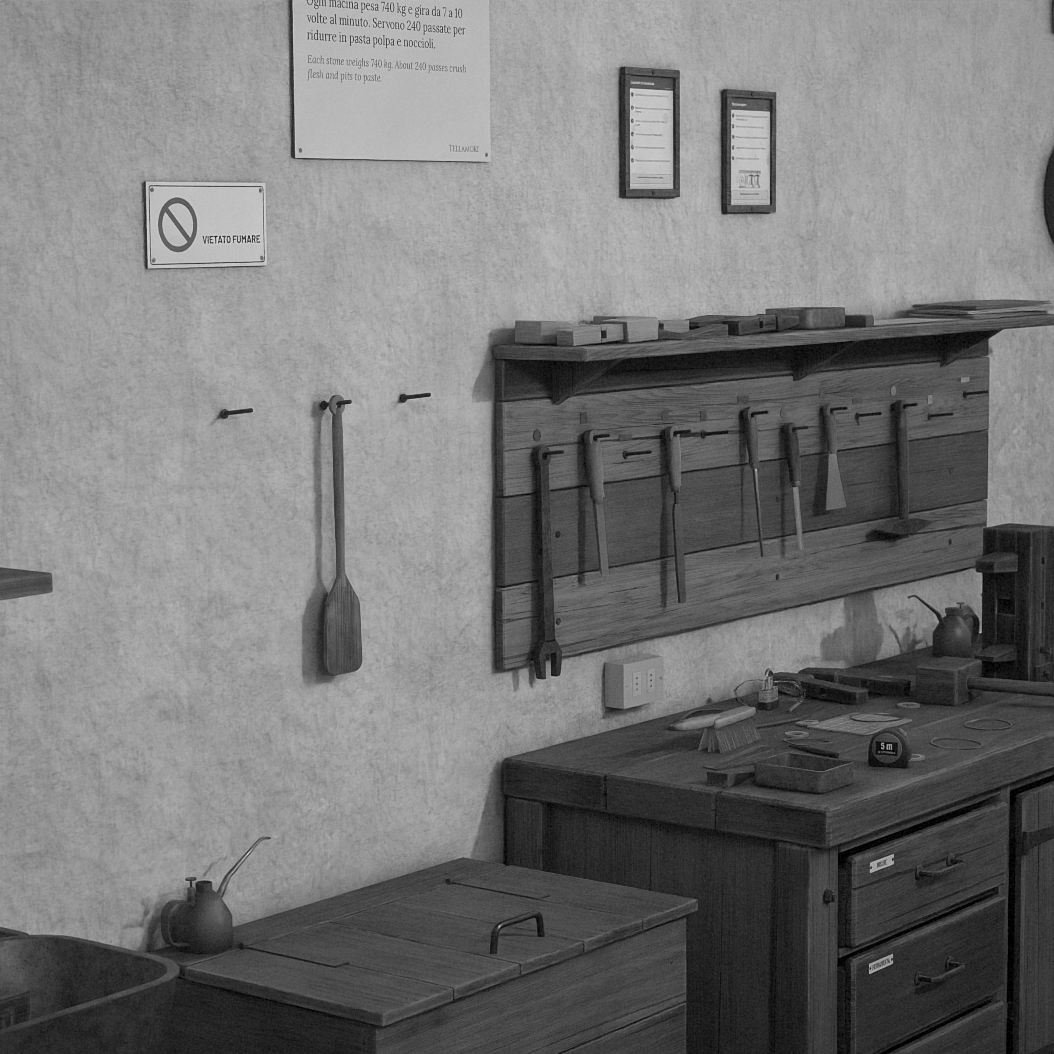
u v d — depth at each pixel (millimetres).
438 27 4506
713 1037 4569
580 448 4869
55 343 3882
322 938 4164
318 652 4380
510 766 4752
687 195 5133
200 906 4081
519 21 4688
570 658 4930
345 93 4333
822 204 5521
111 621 4006
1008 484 6255
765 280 5369
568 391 4768
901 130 5757
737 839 4498
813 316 5208
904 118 5764
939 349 5898
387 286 4455
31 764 3899
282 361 4265
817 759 4559
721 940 4539
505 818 4806
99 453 3965
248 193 4170
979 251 6070
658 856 4604
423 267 4526
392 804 4554
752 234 5321
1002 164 6130
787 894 4404
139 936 4097
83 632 3963
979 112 6028
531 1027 4081
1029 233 6255
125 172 3970
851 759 4727
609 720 5041
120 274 3974
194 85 4071
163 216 4028
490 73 4634
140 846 4087
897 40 5718
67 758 3955
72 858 3976
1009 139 6149
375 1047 3793
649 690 5058
